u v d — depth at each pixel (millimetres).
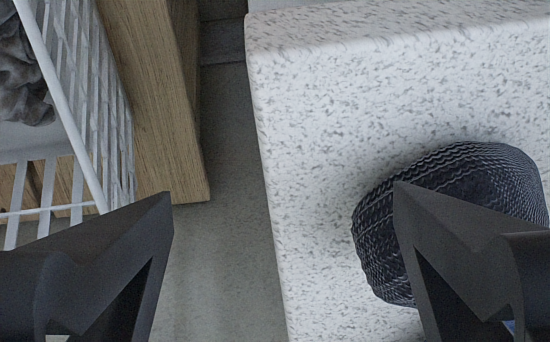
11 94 905
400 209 181
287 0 420
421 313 169
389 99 367
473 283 133
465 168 357
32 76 918
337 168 394
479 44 349
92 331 162
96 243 149
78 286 132
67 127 687
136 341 163
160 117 1034
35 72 922
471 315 158
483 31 346
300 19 364
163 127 1045
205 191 1124
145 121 1037
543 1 352
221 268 1076
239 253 1089
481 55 353
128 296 167
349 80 359
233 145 1232
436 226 152
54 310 122
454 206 161
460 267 139
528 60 355
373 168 395
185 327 1019
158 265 178
